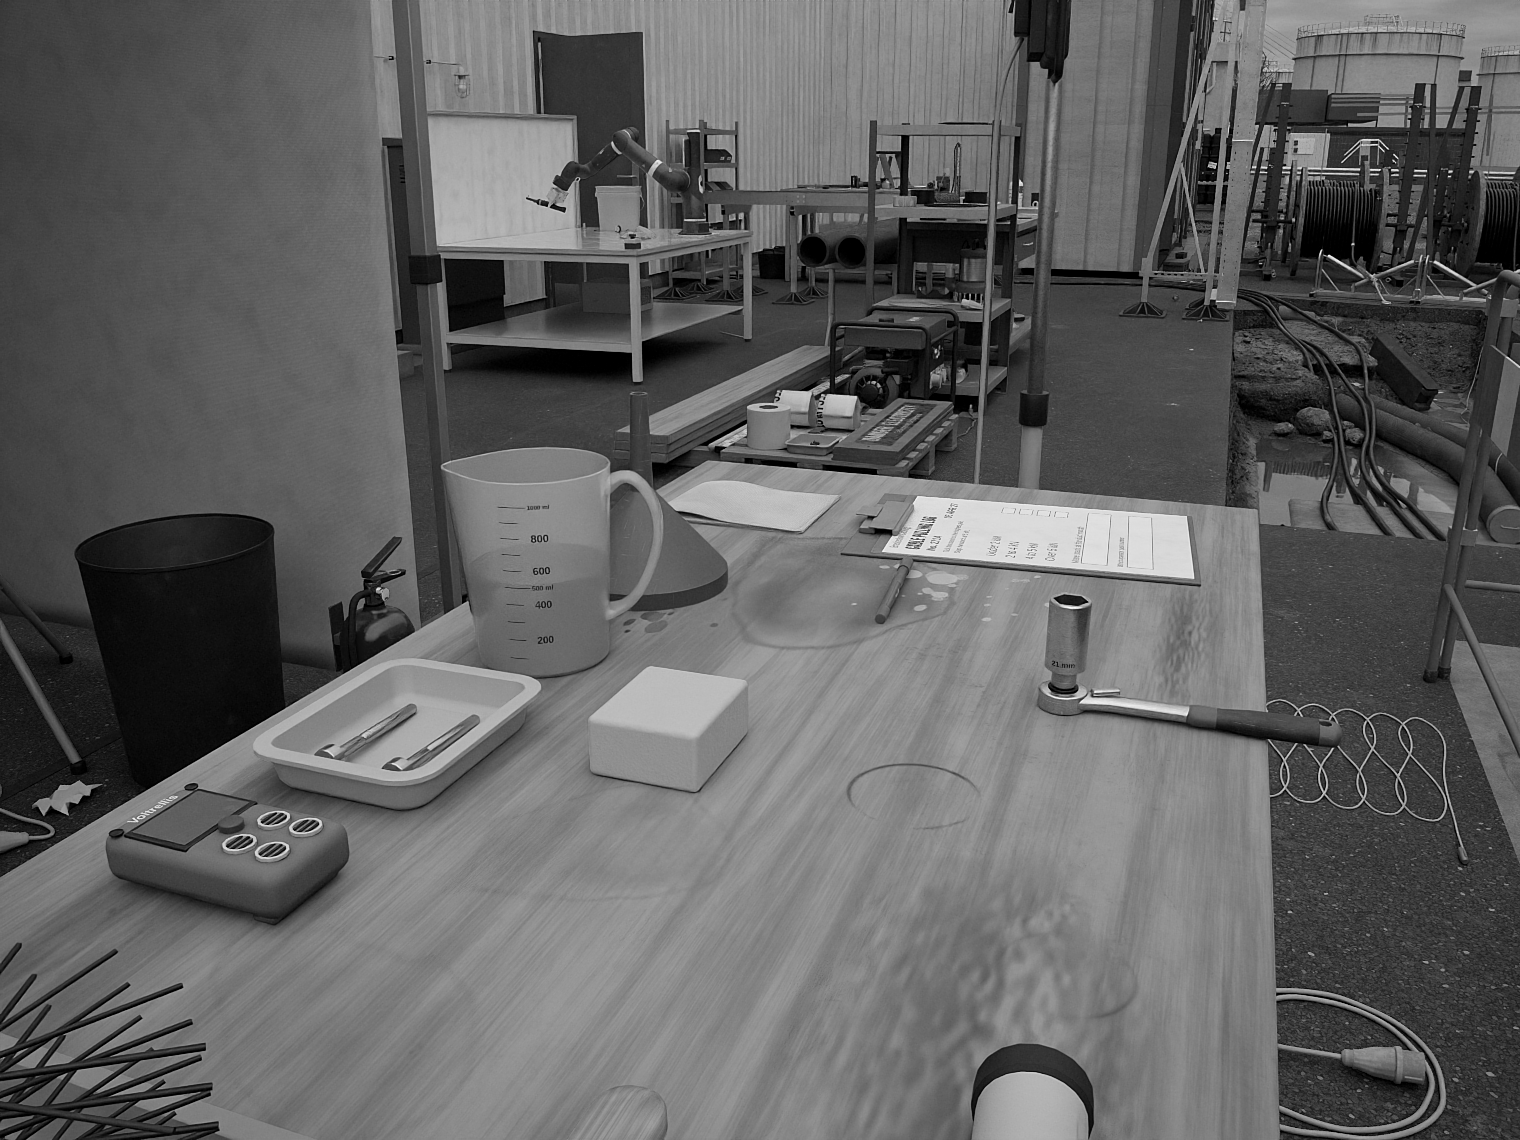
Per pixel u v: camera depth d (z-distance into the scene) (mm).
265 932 622
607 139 9165
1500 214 12117
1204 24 13990
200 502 2969
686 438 5061
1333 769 2649
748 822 728
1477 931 2089
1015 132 6150
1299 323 10531
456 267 7954
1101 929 626
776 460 4745
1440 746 2748
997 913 640
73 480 3099
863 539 1242
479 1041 547
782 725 850
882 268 7153
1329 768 2654
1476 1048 1812
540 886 664
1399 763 2673
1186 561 1171
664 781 763
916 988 583
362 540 2832
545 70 9264
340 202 2584
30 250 2921
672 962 602
